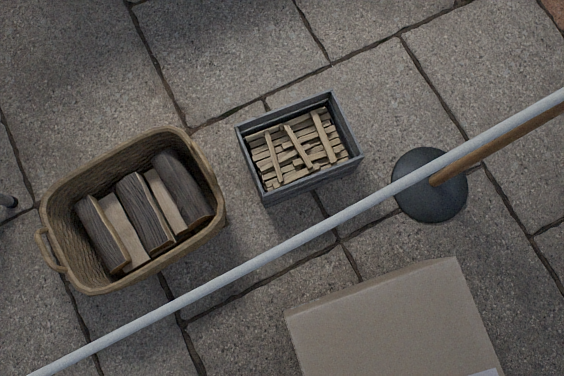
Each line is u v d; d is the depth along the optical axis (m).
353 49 1.515
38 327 1.285
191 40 1.522
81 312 1.296
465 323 1.046
